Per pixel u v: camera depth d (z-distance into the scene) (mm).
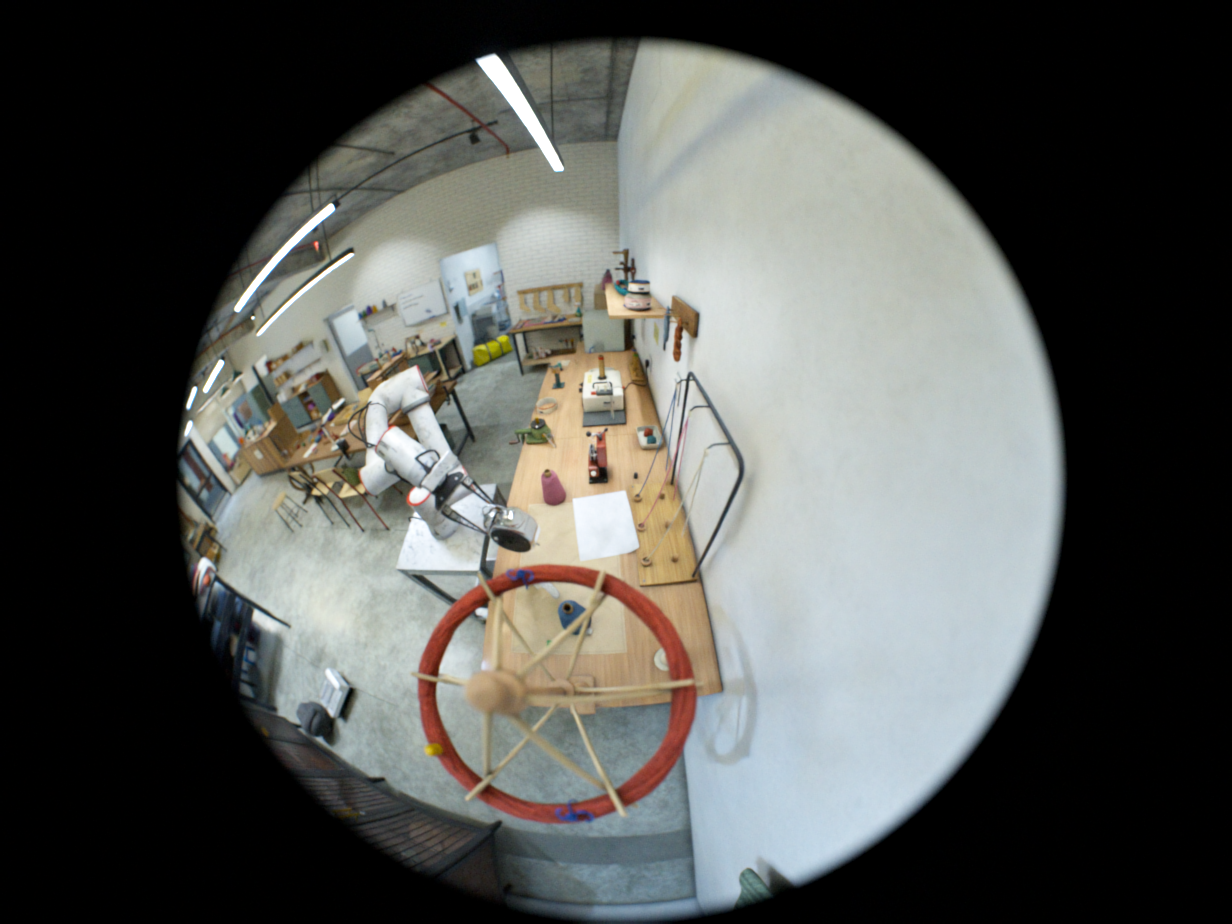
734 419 558
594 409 1466
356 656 1136
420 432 792
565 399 1612
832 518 279
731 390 555
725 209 373
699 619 755
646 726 1091
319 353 2955
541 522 1011
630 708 1167
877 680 159
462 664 1279
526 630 734
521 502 1078
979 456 85
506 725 1056
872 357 187
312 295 2083
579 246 2882
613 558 908
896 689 129
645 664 669
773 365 381
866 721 148
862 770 112
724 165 298
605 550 929
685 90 216
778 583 403
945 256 59
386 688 1048
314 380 3130
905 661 132
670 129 427
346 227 1556
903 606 155
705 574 811
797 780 208
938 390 117
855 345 206
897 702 120
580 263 3076
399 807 360
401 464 458
